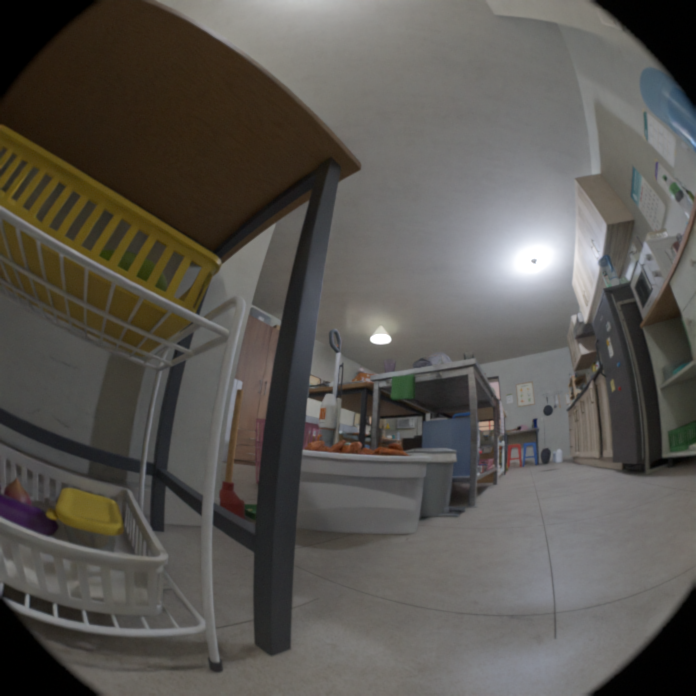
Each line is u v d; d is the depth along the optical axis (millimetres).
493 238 2532
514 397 5223
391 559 517
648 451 675
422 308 4049
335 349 1767
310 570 432
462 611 244
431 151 1754
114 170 390
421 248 2875
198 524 561
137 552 184
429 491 1027
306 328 310
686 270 356
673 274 466
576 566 253
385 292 3757
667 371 688
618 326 1041
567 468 2186
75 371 401
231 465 794
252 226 593
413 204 2320
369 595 334
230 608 233
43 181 275
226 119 350
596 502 611
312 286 332
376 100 1395
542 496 1048
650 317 774
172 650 100
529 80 890
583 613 113
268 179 497
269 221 615
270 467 247
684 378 545
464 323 4334
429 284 3478
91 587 88
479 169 1808
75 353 407
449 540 635
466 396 2064
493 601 250
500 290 3364
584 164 1328
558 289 3066
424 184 2084
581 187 1340
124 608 87
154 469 474
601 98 563
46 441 271
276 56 1040
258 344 3610
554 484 1341
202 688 61
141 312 211
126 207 167
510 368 5502
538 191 1816
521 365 5347
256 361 3533
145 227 188
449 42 833
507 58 797
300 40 930
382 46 965
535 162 1551
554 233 2212
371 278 3491
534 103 1055
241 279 868
